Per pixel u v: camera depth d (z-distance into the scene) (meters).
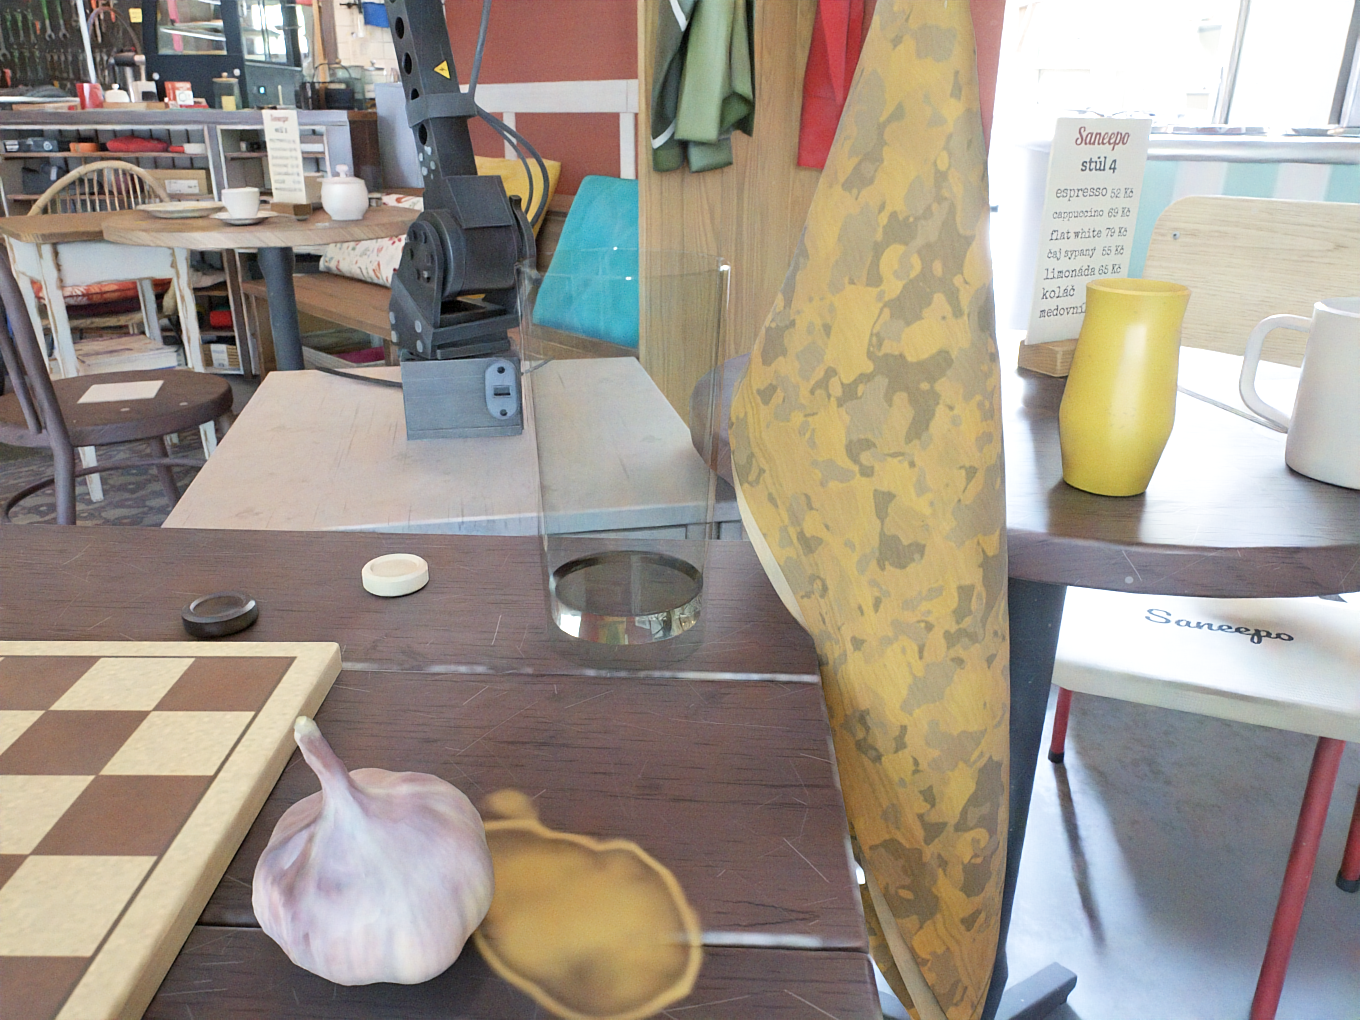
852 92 0.357
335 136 3.424
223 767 0.297
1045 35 10.480
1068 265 0.791
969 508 0.349
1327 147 1.603
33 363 1.491
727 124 2.048
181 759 0.300
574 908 0.261
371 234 1.829
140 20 6.652
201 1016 0.229
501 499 0.707
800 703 0.353
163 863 0.258
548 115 3.228
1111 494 0.547
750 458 0.396
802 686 0.364
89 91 3.755
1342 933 1.228
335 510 0.685
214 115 3.397
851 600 0.371
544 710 0.348
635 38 2.855
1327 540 0.492
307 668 0.350
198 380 1.879
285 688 0.338
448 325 0.808
